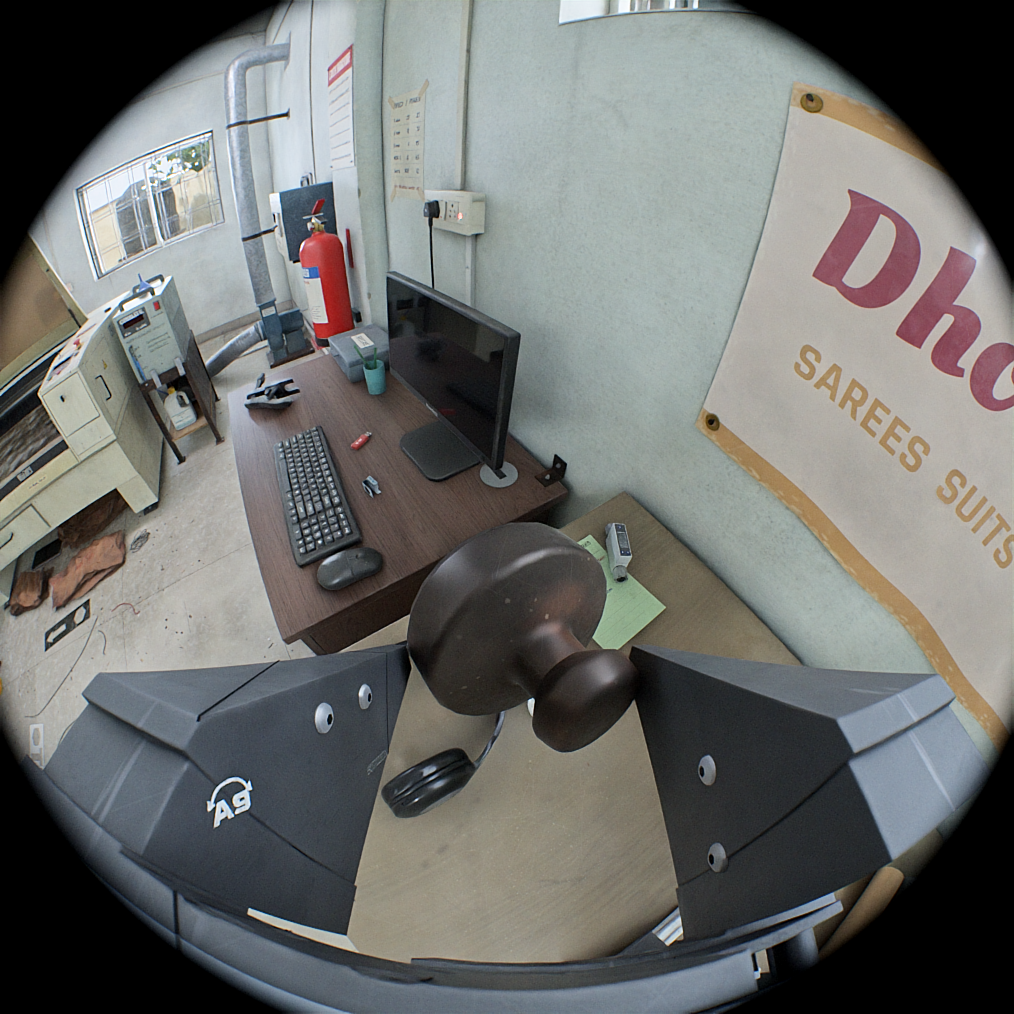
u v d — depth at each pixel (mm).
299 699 54
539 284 582
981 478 168
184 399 1686
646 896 244
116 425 1135
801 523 383
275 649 1200
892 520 264
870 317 221
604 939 212
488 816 308
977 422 158
